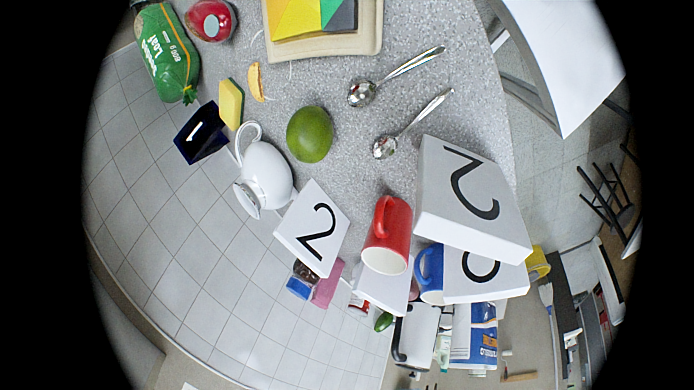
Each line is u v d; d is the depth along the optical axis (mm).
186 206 274
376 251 291
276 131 292
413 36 142
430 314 434
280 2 125
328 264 299
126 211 132
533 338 797
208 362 203
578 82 93
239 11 158
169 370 117
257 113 280
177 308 194
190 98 240
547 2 67
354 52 165
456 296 182
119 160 119
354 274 429
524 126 730
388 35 150
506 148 168
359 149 257
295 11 132
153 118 204
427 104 183
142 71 153
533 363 651
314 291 455
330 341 506
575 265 1000
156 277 171
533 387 508
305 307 480
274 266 442
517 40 142
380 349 687
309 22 139
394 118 209
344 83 201
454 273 206
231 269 338
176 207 251
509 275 151
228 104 249
